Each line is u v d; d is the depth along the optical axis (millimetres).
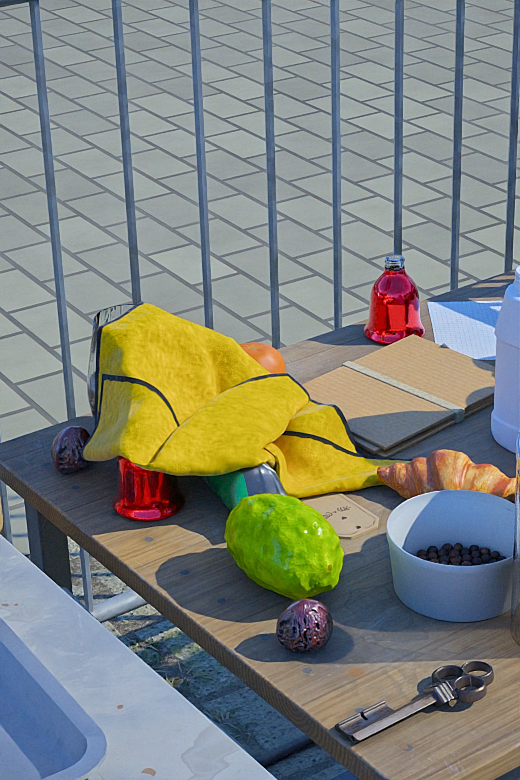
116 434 1493
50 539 1661
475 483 1499
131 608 2569
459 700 1259
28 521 1667
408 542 1432
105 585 2876
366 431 1623
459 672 1288
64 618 1277
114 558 1464
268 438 1516
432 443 1623
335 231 2551
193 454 1477
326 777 2418
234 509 1420
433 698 1257
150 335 1575
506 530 1422
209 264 2430
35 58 2153
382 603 1387
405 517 1422
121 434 1486
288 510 1371
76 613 1282
